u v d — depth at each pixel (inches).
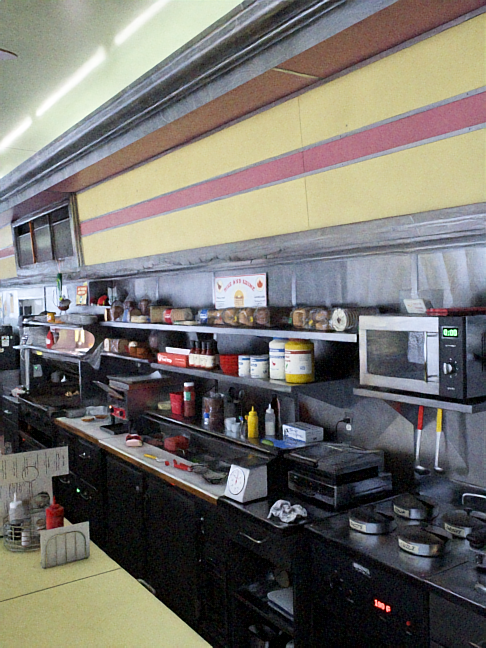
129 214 168.79
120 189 171.57
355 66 94.66
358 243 97.95
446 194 84.32
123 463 155.05
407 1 74.73
